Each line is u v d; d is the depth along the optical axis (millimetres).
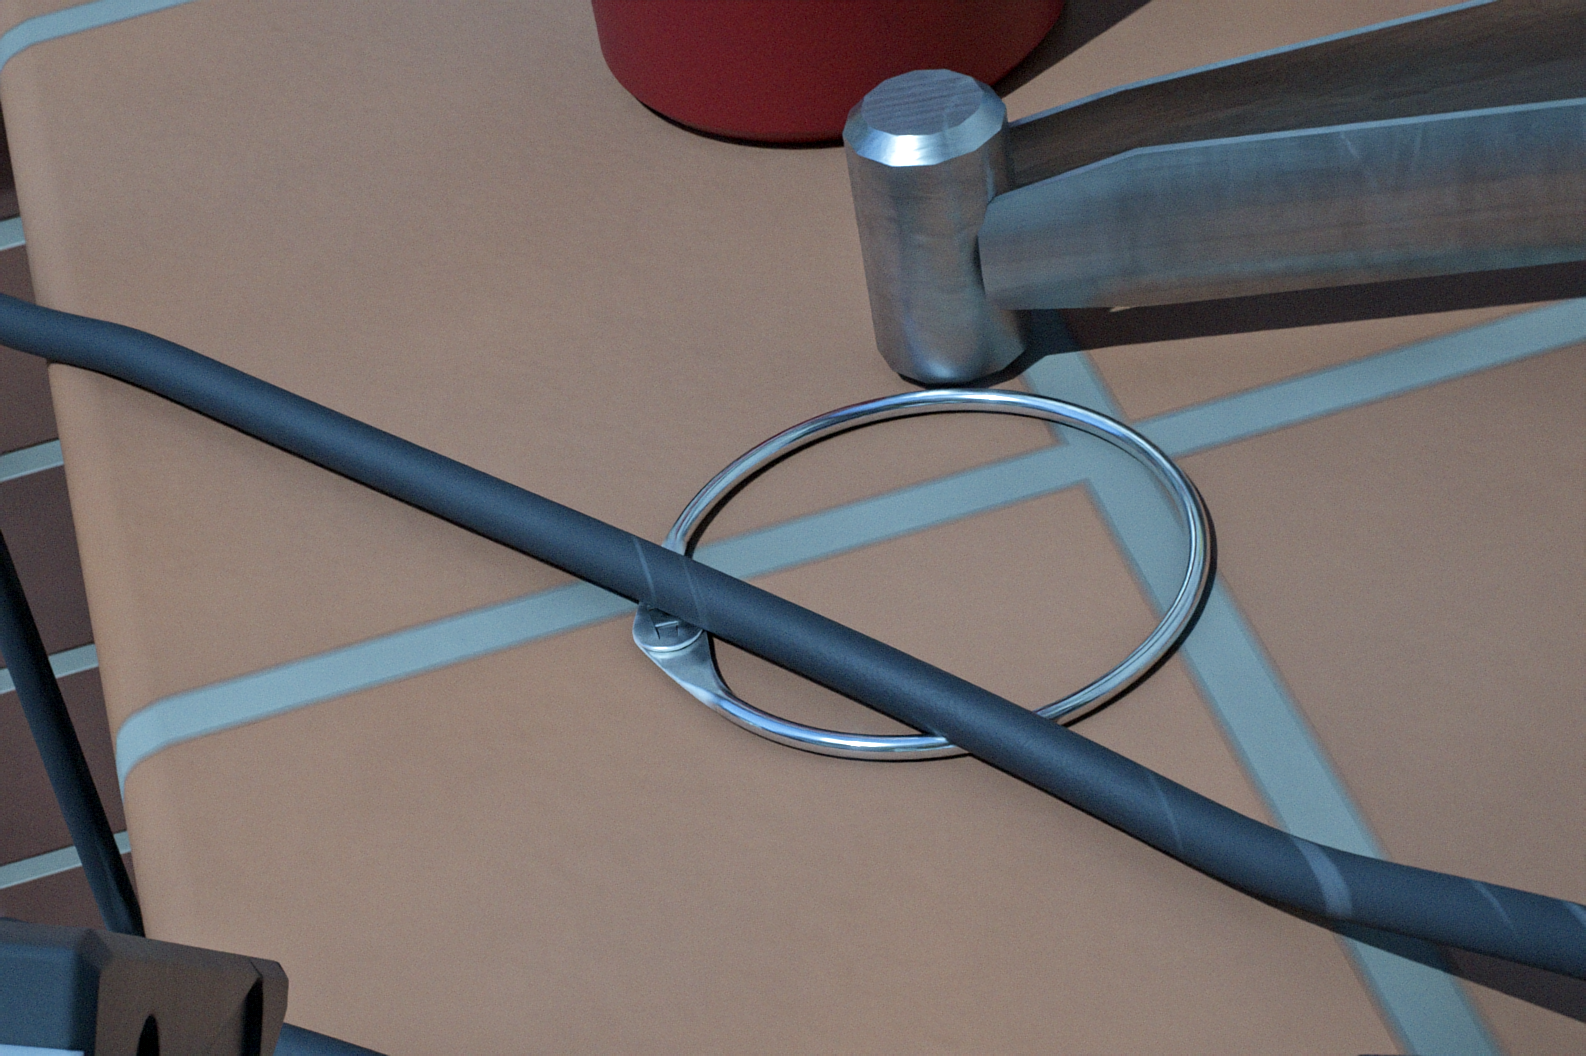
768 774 316
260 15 438
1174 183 340
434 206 398
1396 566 324
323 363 378
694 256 382
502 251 389
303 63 428
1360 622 319
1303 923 291
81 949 140
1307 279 347
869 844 307
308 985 305
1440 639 315
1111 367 354
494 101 413
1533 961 265
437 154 406
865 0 380
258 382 366
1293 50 349
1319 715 310
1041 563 332
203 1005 168
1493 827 296
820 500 345
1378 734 307
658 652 330
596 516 349
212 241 400
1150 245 342
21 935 141
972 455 347
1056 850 303
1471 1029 280
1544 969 265
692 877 308
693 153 397
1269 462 338
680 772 318
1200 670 317
